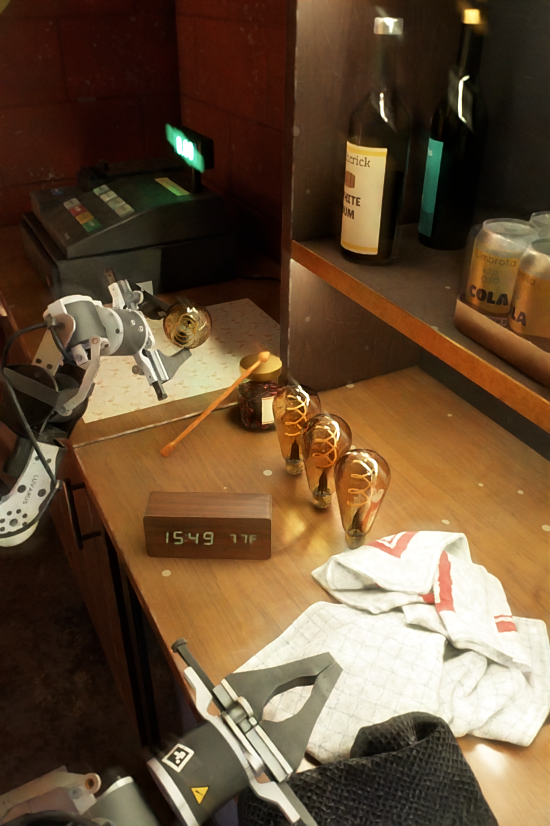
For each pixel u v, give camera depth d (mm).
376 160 836
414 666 650
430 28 919
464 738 645
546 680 692
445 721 593
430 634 685
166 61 1878
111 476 968
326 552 849
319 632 719
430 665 650
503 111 920
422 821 566
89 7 1724
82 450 1018
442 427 1080
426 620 689
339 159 955
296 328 1069
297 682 538
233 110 1667
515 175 931
